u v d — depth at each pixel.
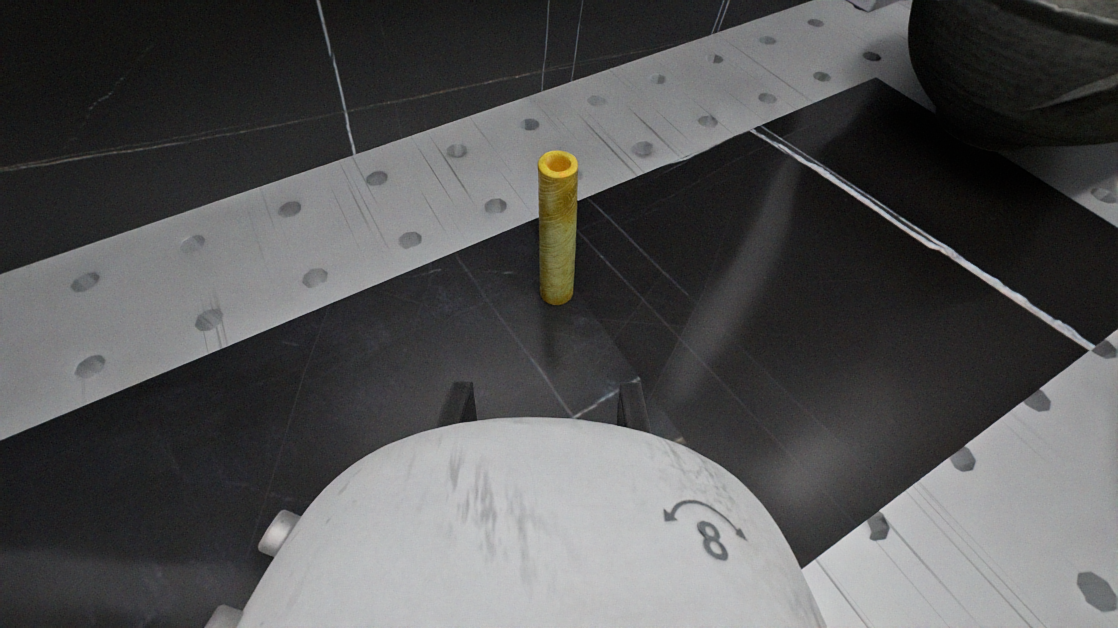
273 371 0.209
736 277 0.236
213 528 0.176
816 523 0.176
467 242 0.250
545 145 0.291
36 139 0.207
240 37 0.216
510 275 0.237
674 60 0.340
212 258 0.244
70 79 0.198
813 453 0.190
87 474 0.186
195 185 0.254
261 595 0.053
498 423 0.065
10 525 0.176
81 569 0.169
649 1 0.309
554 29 0.291
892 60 0.339
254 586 0.166
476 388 0.205
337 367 0.210
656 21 0.324
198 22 0.204
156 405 0.201
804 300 0.229
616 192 0.268
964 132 0.286
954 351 0.214
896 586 0.166
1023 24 0.207
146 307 0.228
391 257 0.244
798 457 0.189
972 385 0.205
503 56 0.287
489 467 0.056
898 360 0.212
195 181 0.252
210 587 0.165
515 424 0.064
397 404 0.201
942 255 0.244
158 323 0.224
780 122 0.301
